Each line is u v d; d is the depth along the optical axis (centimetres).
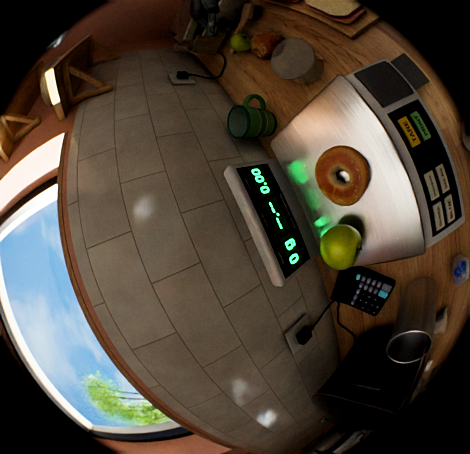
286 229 27.0
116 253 22.4
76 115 21.7
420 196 10.4
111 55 26.6
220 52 37.3
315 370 31.6
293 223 28.1
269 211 26.3
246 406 21.3
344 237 17.6
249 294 30.4
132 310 21.0
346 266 17.9
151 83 34.2
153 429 18.9
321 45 14.4
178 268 26.4
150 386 16.6
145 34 37.5
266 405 22.8
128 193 25.7
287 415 22.8
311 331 33.1
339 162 17.2
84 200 21.3
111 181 24.6
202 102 39.6
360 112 12.9
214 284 28.2
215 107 41.1
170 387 18.1
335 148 16.8
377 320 24.6
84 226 20.5
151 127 30.8
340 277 31.4
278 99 32.1
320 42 13.9
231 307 28.2
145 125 30.2
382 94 9.6
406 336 11.3
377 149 13.3
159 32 41.1
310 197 26.4
